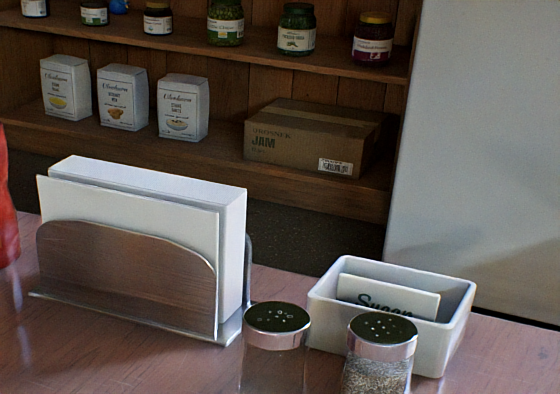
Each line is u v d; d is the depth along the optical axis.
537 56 1.492
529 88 1.527
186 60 2.516
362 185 2.182
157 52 2.541
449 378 0.559
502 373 0.565
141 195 0.566
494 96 1.560
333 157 2.201
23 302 0.626
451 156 1.656
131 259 0.577
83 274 0.603
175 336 0.593
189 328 0.591
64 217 0.588
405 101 1.999
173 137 2.422
